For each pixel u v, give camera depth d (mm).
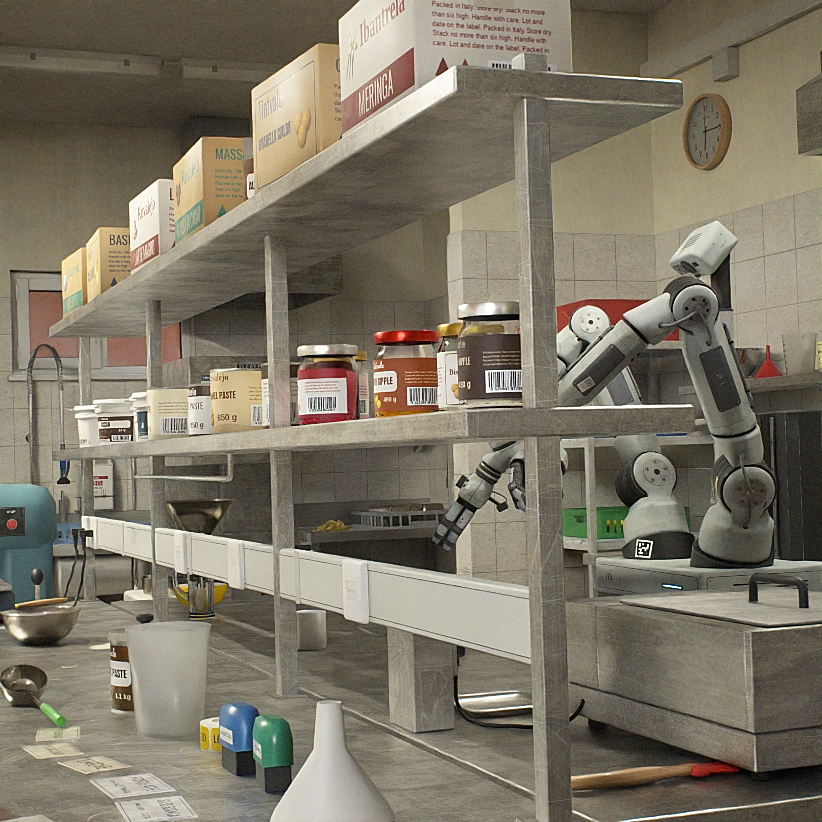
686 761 1853
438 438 1594
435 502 8876
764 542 3122
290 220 2317
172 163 8494
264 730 1750
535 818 1571
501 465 3571
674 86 1625
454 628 1770
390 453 8885
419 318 8985
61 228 8257
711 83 6082
